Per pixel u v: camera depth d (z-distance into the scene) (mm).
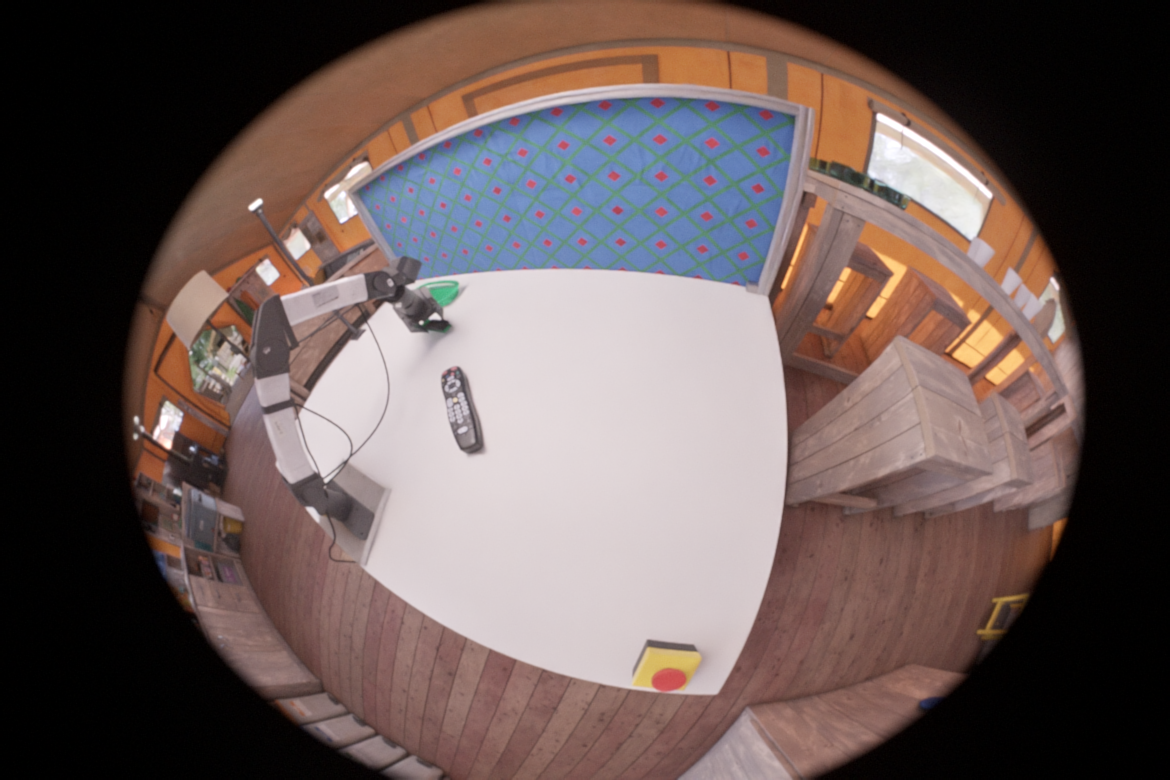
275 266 1942
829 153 543
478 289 722
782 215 370
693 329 534
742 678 491
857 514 808
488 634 256
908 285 775
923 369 368
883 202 271
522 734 331
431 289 778
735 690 454
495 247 677
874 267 682
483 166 407
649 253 607
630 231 556
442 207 534
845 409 683
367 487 383
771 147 243
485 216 567
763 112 169
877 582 586
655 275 661
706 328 533
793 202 333
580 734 355
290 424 239
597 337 543
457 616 271
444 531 353
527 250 675
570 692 535
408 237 649
